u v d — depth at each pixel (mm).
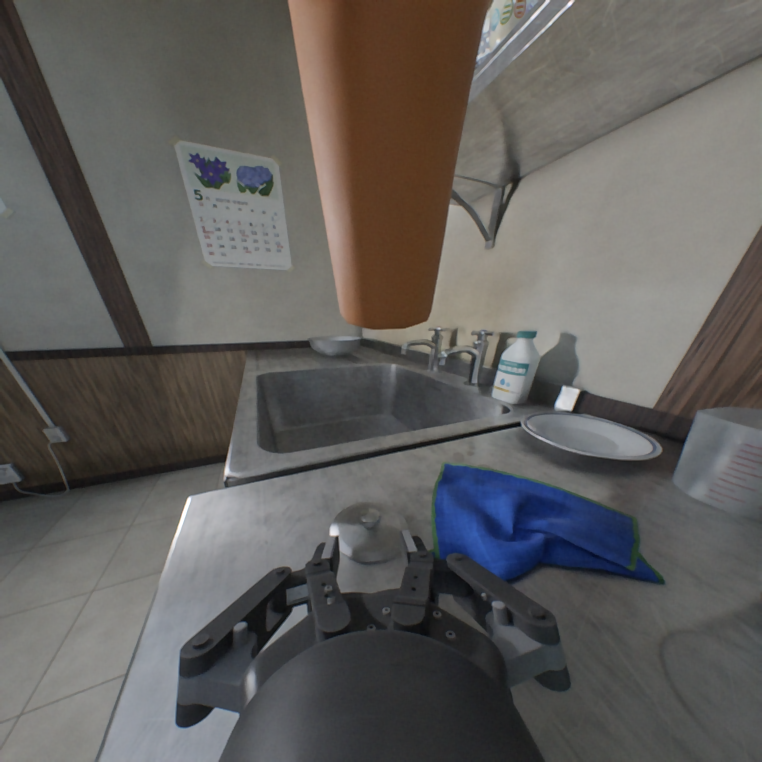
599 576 191
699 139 327
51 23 759
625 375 439
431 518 243
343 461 354
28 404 1121
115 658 677
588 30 255
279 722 51
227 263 1155
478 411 625
